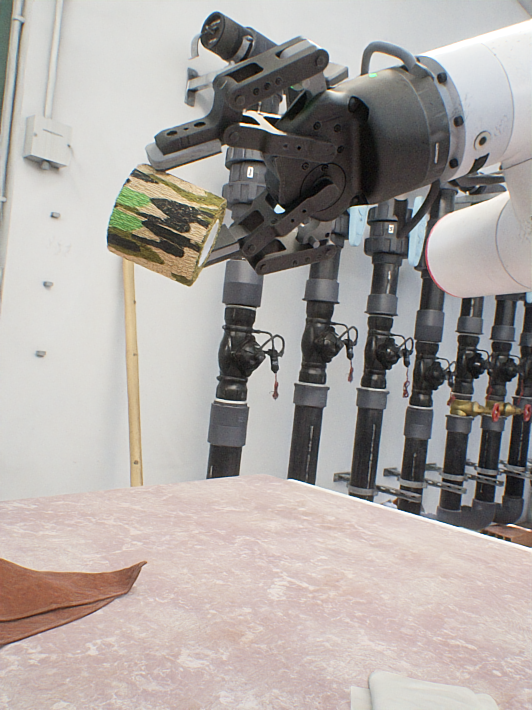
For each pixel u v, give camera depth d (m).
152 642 0.516
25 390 1.781
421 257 2.897
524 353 3.809
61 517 0.832
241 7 2.230
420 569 0.777
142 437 2.083
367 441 2.617
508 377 3.477
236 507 0.982
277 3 2.354
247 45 1.928
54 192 1.793
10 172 1.730
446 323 3.477
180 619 0.565
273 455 2.552
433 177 0.383
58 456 1.872
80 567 0.663
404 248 2.572
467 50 0.369
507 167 0.421
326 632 0.571
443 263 0.533
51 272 1.807
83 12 1.810
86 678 0.452
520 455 3.791
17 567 0.579
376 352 2.610
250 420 2.440
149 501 0.961
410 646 0.561
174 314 2.134
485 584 0.748
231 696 0.449
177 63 2.056
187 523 0.866
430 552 0.853
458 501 3.213
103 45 1.863
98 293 1.921
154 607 0.584
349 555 0.802
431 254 0.549
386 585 0.708
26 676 0.447
